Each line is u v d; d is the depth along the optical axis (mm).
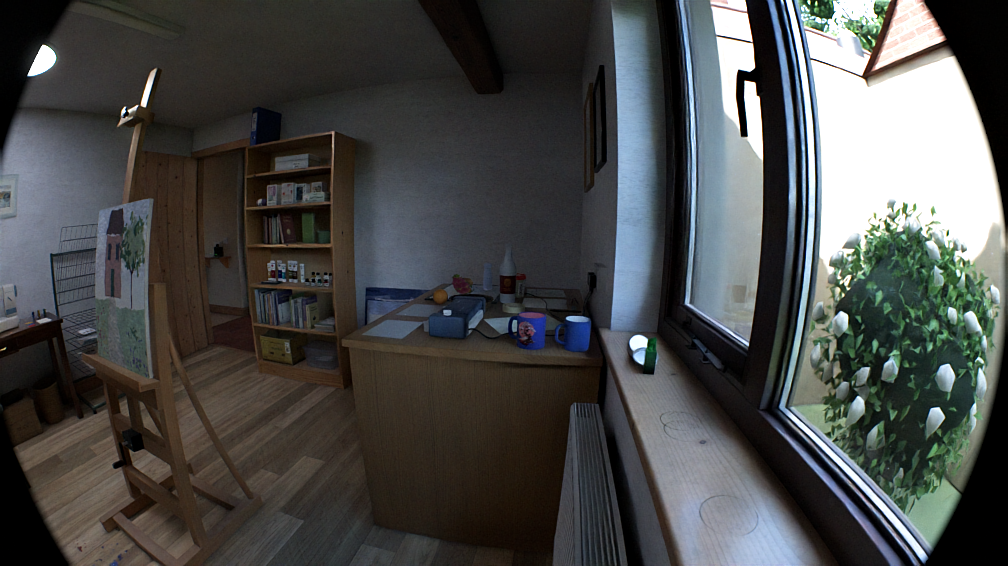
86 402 1574
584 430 861
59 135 1367
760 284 525
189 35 1278
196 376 2523
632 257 1073
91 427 1408
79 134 1580
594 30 1452
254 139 2445
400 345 1158
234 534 1101
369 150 2648
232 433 1844
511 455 1176
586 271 2057
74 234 1709
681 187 938
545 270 2588
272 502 1358
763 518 310
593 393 1099
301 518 1300
